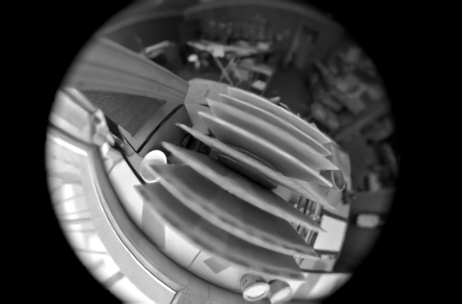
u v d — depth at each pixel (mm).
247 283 138
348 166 313
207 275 177
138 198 280
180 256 206
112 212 192
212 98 491
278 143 180
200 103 473
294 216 91
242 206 149
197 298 92
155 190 119
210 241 86
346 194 236
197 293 108
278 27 1601
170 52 1595
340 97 683
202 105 468
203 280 166
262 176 219
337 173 239
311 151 123
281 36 1888
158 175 102
